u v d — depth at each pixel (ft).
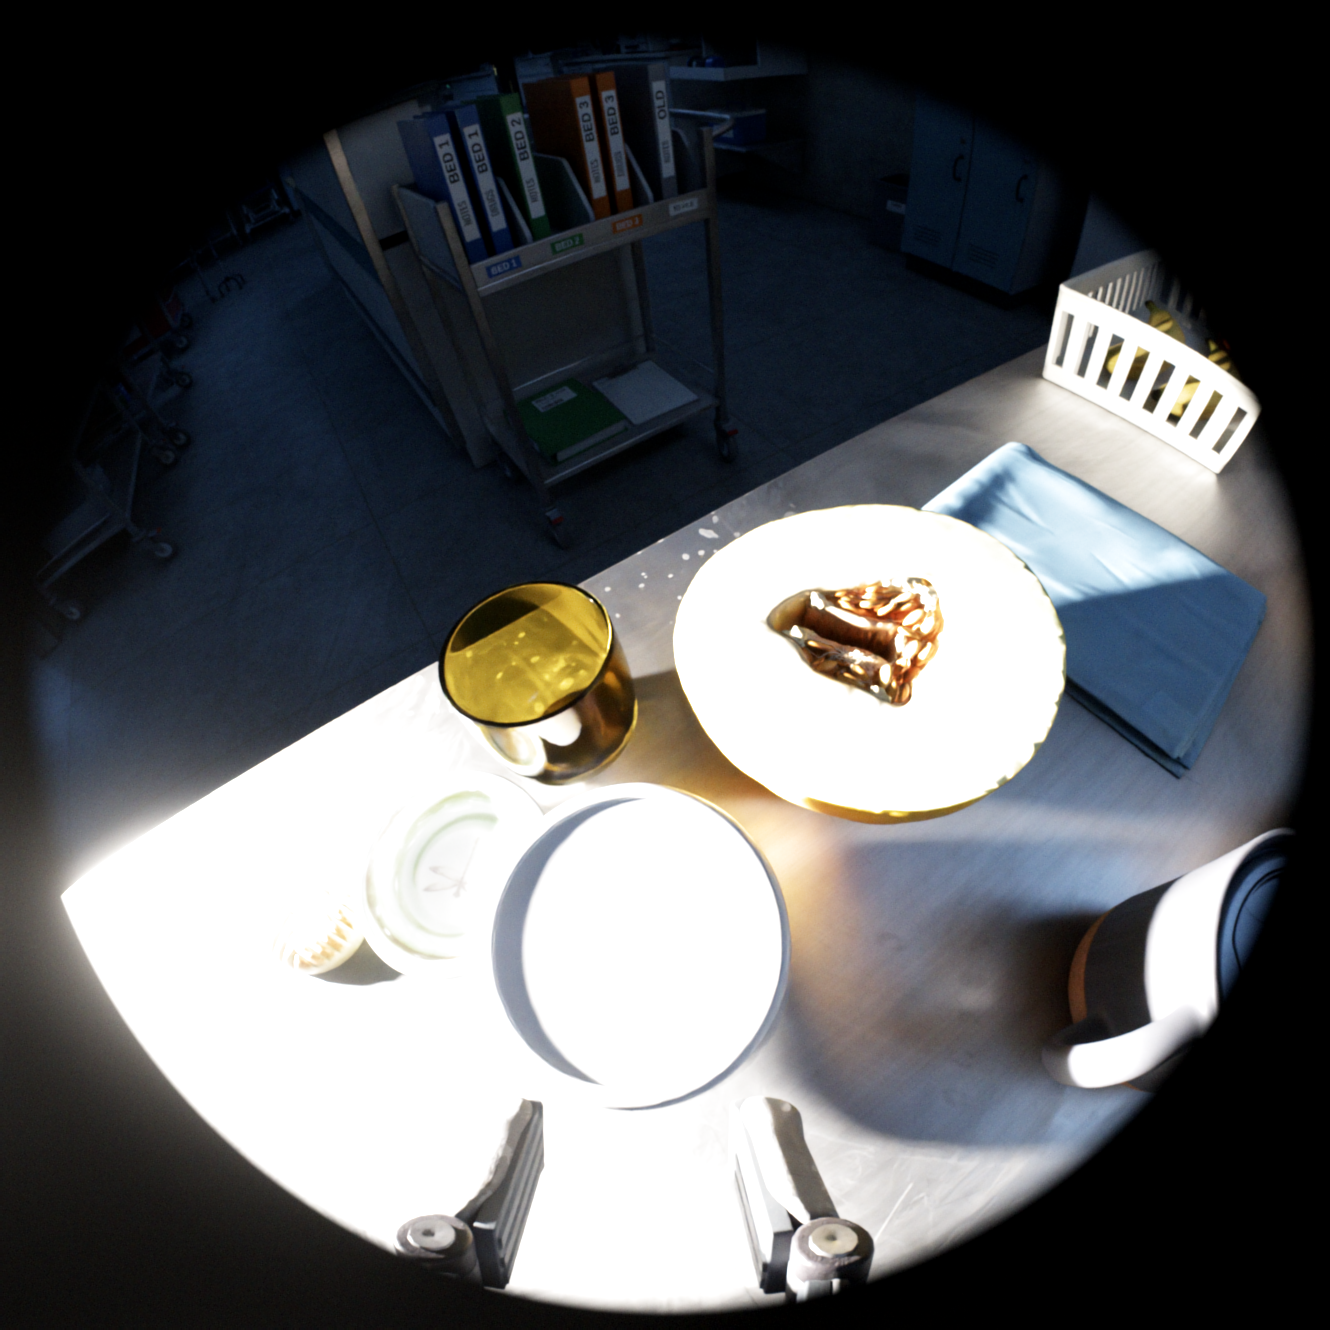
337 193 4.025
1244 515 1.120
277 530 6.023
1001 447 1.310
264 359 8.945
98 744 4.658
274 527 6.063
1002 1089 0.646
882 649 0.772
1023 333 6.652
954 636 0.706
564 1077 0.484
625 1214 0.619
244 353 9.324
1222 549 1.073
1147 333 1.136
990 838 0.827
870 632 0.756
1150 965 0.503
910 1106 0.653
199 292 13.177
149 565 6.066
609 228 3.600
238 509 6.389
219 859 0.941
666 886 0.574
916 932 0.770
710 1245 0.590
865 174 8.718
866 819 0.649
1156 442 1.278
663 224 3.769
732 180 10.841
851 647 0.738
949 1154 0.614
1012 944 0.743
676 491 5.545
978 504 1.170
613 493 5.634
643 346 6.177
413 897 0.847
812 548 0.814
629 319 5.852
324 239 7.407
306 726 4.490
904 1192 0.597
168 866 0.942
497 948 0.556
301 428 7.256
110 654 5.314
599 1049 0.499
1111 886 0.762
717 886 0.569
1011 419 1.367
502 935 0.562
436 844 0.892
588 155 3.293
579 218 3.631
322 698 4.630
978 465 1.250
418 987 0.799
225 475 6.898
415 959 0.765
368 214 3.918
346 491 6.241
